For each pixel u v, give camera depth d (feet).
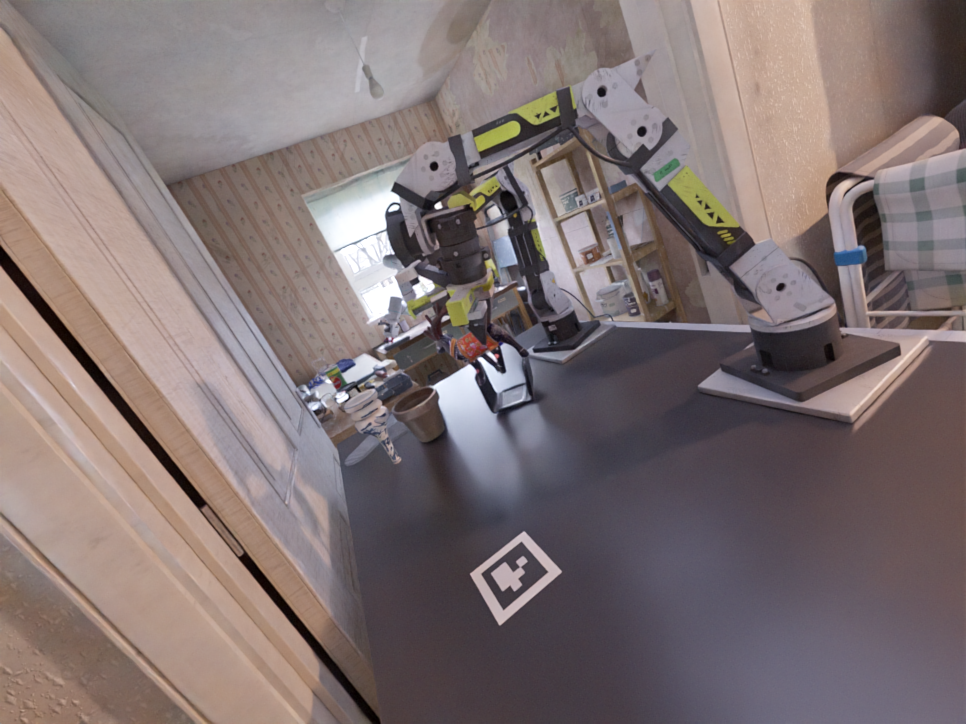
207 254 3.864
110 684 1.211
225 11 4.763
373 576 1.800
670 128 1.439
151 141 6.559
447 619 1.418
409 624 1.470
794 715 0.829
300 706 1.460
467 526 1.831
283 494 2.159
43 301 2.036
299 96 7.317
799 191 2.522
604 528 1.481
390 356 8.749
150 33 4.577
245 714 1.336
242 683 1.335
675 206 1.522
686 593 1.143
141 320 1.658
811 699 0.839
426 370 10.999
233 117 6.986
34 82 2.045
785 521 1.208
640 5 2.087
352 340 10.087
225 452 1.714
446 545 1.776
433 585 1.593
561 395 2.618
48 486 1.083
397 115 10.095
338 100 8.139
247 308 9.043
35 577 1.116
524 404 2.738
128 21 4.307
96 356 1.398
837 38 2.559
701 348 2.379
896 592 0.939
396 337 10.152
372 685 1.940
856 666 0.855
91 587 1.128
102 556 1.141
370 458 3.055
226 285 3.898
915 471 1.175
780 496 1.290
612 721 0.951
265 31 5.372
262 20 5.163
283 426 2.916
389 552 1.907
